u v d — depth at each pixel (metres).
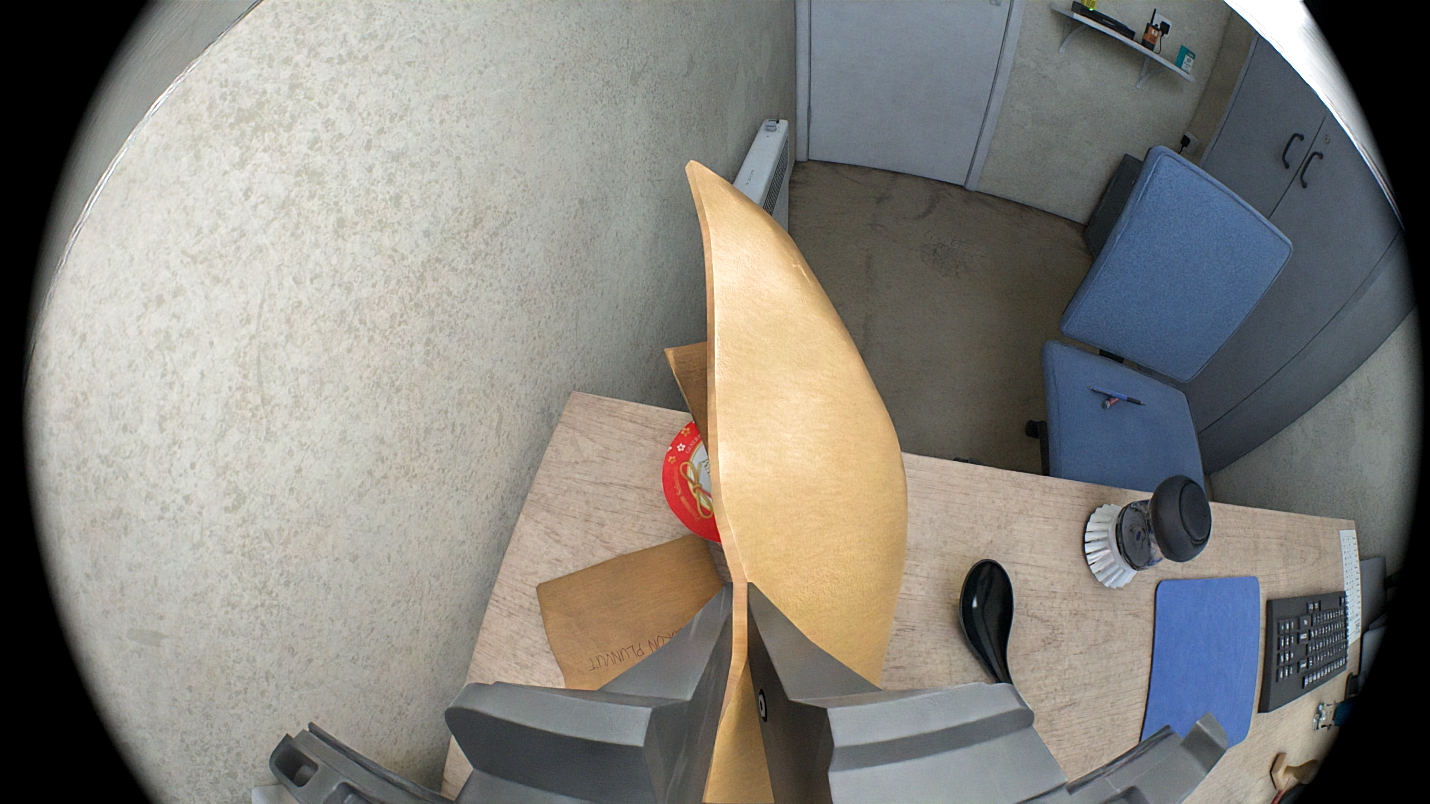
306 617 0.129
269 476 0.117
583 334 0.402
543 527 0.300
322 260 0.132
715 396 0.120
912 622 0.241
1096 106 1.004
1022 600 0.233
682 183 0.566
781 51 1.072
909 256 1.424
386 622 0.189
